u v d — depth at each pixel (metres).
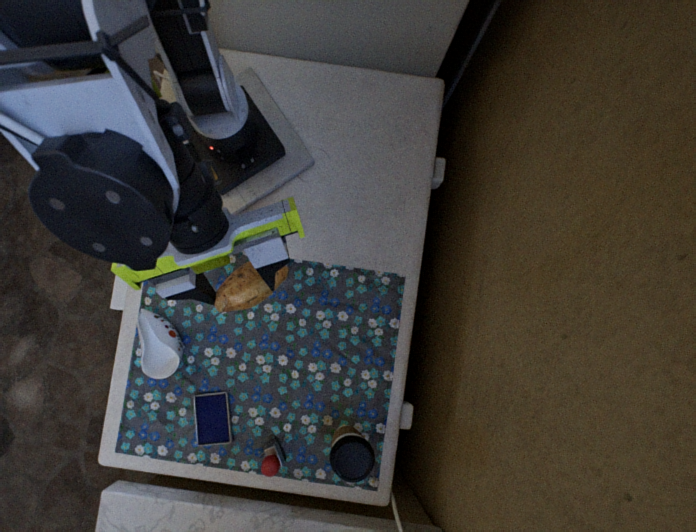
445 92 0.801
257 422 0.502
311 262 0.513
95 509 1.331
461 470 0.476
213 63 0.331
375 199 0.518
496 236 0.472
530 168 0.410
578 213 0.318
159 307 0.510
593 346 0.278
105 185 0.135
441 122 0.839
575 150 0.334
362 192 0.519
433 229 0.775
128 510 0.469
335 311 0.509
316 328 0.508
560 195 0.347
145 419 0.503
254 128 0.475
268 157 0.491
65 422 1.346
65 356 1.357
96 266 1.372
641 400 0.232
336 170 0.520
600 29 0.323
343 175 0.520
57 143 0.124
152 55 0.158
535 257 0.375
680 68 0.238
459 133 0.691
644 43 0.271
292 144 0.507
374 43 0.517
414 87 0.526
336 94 0.525
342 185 0.519
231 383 0.505
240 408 0.503
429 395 0.647
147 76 0.149
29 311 1.365
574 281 0.310
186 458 0.501
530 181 0.406
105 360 1.358
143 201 0.144
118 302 0.531
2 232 1.378
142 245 0.166
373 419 0.503
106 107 0.140
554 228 0.349
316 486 0.500
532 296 0.370
